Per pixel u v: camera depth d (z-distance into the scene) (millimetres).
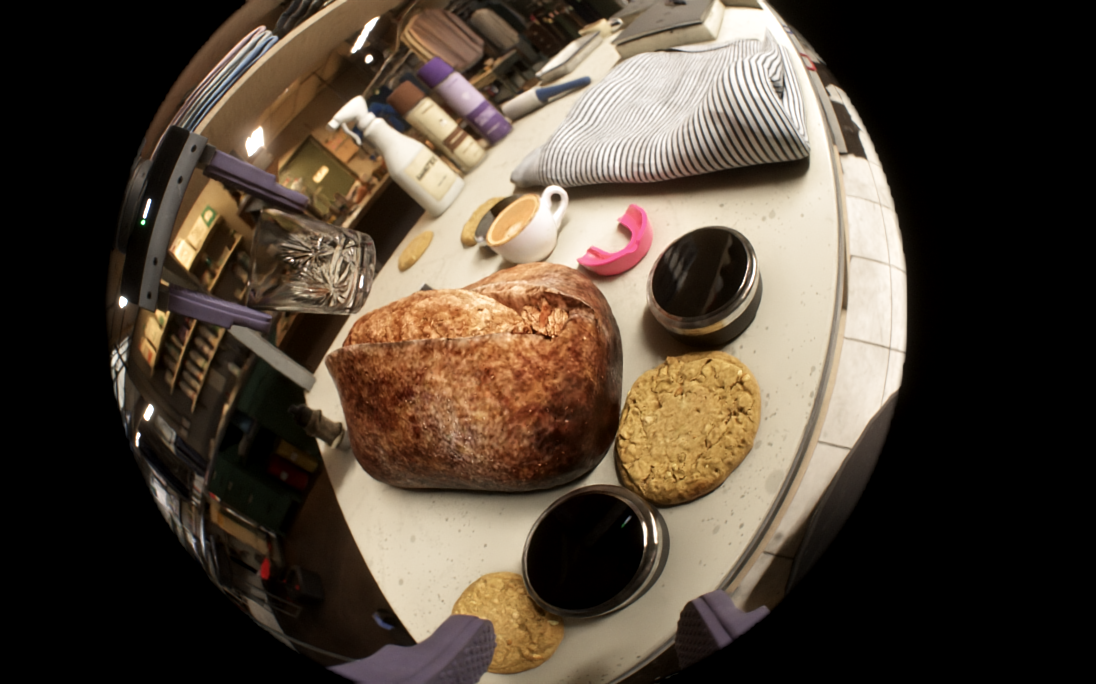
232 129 459
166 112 333
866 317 680
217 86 315
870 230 736
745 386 158
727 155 228
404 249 699
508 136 747
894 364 463
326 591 1628
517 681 118
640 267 278
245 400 2259
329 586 1646
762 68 184
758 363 169
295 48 421
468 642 59
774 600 381
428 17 2587
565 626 143
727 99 204
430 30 2644
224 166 174
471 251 507
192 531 1429
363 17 563
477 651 61
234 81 332
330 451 462
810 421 129
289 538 2362
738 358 181
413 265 644
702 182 278
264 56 351
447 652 52
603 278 300
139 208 108
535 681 114
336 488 394
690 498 150
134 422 2856
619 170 325
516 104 747
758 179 232
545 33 5897
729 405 160
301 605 1641
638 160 308
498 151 723
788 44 263
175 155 127
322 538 2028
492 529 224
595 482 200
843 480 382
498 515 229
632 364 234
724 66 322
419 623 196
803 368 145
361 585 1504
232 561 1811
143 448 825
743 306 173
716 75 321
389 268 744
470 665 54
